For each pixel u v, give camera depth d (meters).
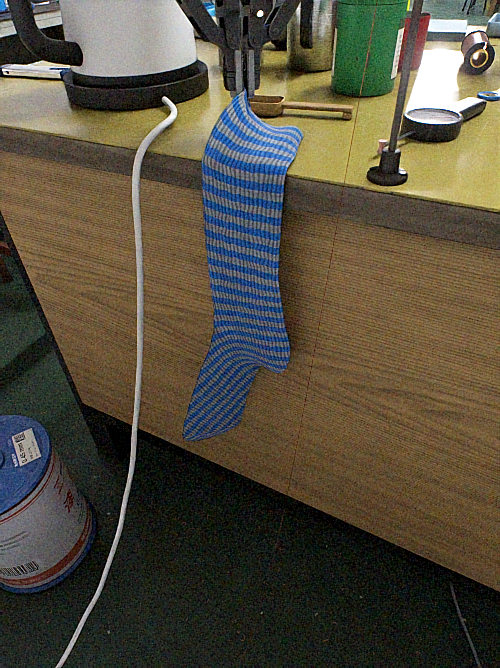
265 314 0.478
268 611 0.816
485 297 0.393
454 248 0.379
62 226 0.611
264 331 0.496
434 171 0.368
